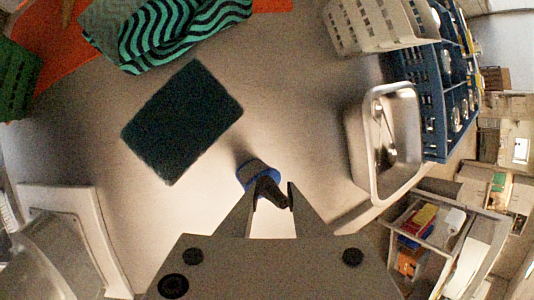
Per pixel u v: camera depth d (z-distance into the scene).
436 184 1.662
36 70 0.090
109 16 0.135
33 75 0.088
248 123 0.222
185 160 0.188
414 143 0.273
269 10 0.211
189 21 0.165
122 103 0.166
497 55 0.535
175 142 0.190
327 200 0.278
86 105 0.147
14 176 0.085
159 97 0.181
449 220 0.984
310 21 0.234
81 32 0.123
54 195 0.121
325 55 0.249
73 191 0.135
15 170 0.087
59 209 0.125
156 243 0.195
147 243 0.190
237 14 0.181
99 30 0.131
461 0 0.435
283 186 0.248
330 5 0.213
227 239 0.052
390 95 0.282
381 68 0.294
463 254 0.842
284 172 0.246
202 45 0.191
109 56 0.139
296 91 0.239
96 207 0.154
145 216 0.188
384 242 1.768
